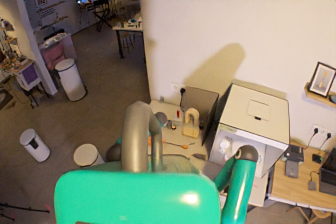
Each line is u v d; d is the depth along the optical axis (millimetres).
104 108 2662
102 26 6052
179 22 1061
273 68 979
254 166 569
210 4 898
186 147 1136
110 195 62
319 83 837
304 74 891
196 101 1305
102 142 2189
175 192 63
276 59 932
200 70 1244
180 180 65
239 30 929
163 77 1441
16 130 2298
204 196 63
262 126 852
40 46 2927
